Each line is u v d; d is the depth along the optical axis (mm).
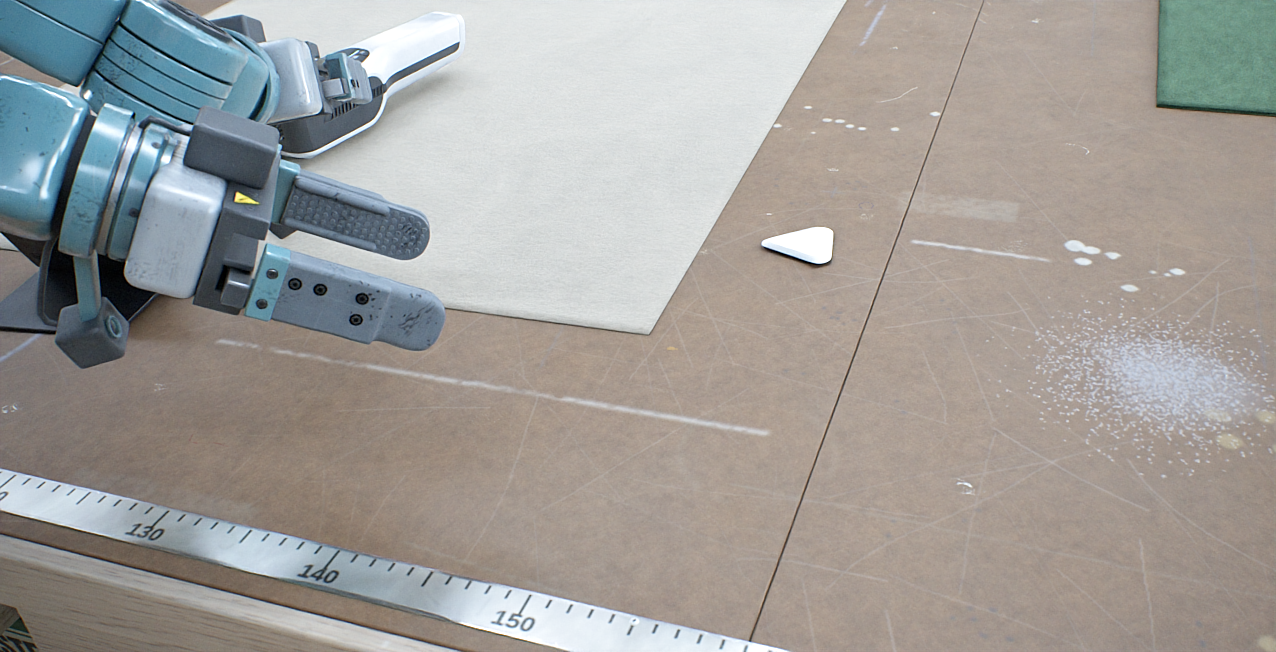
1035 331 650
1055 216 763
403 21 1199
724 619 481
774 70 1018
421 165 887
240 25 727
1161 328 645
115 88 593
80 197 470
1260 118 878
